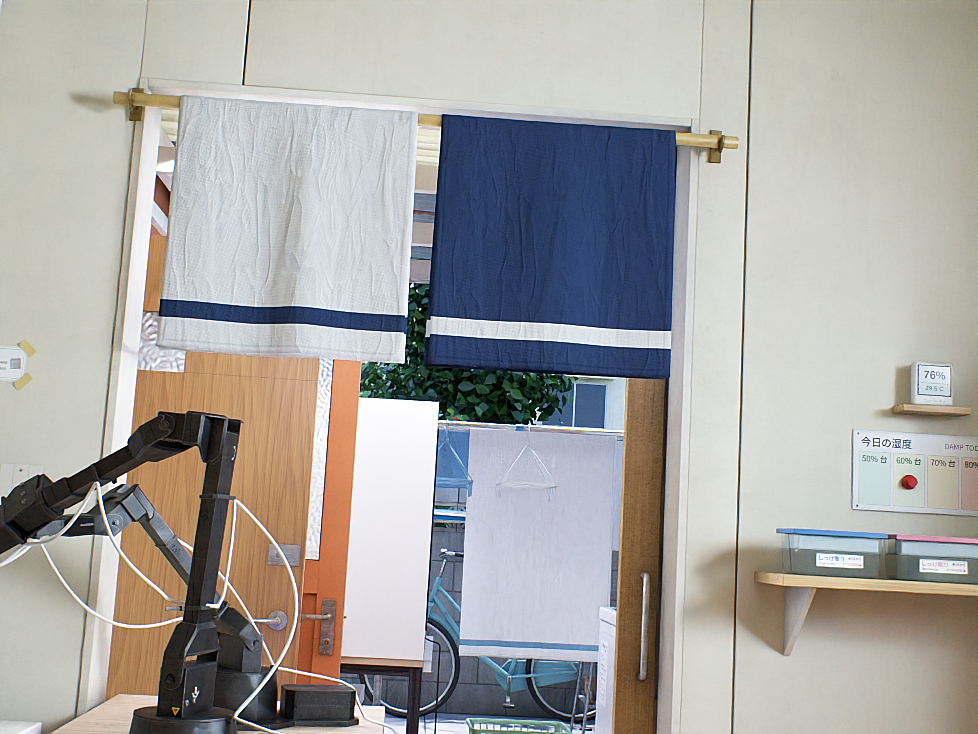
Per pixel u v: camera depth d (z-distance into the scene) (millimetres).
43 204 2126
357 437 4540
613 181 2143
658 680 2195
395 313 2086
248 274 2089
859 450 2150
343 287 2086
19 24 2167
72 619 2036
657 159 2147
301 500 3077
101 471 1555
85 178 2137
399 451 4539
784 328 2176
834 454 2151
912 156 2234
